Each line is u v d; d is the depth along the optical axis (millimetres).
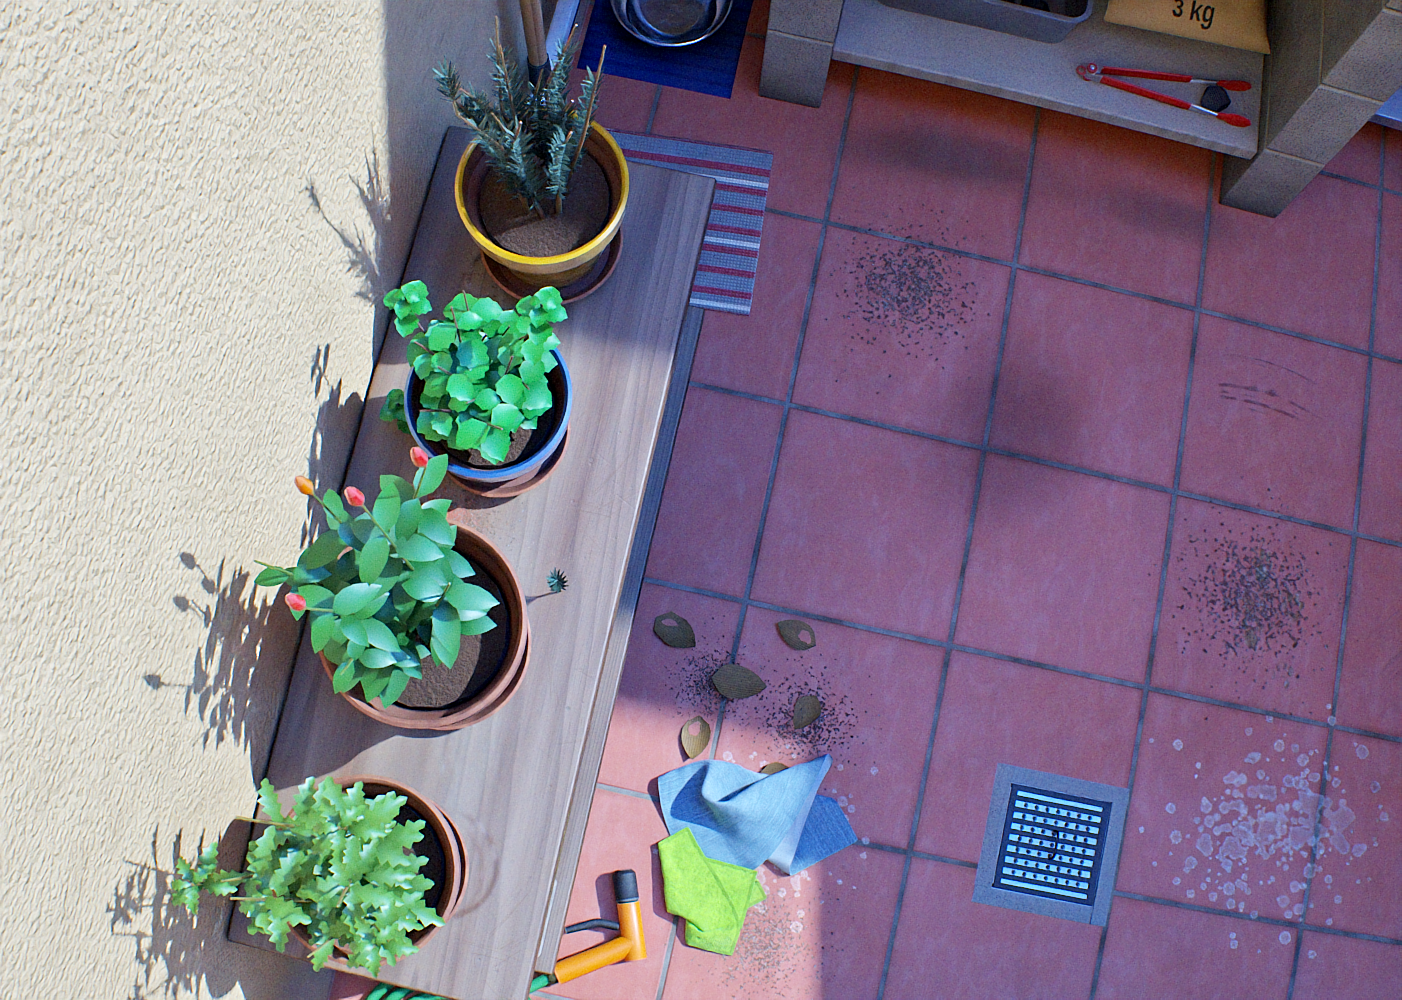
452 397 1248
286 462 1277
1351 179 2235
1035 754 2011
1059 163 2222
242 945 1438
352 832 910
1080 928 1956
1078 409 2129
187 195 927
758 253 2168
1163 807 1997
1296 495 2108
